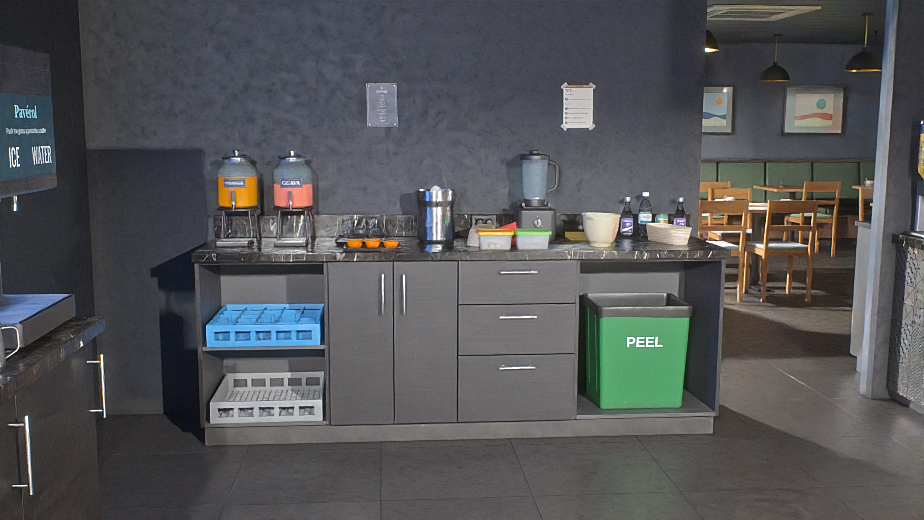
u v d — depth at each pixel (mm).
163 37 4443
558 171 4502
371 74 4551
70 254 4252
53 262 4033
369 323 4163
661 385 4423
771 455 4151
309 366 4715
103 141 4489
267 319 4340
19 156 2224
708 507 3580
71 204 4271
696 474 3920
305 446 4239
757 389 5196
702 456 4134
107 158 4502
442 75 4582
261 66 4501
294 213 4618
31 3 3804
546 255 4146
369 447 4230
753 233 8423
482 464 4024
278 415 4208
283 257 4047
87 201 4502
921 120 4693
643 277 4798
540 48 4603
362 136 4591
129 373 4664
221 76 4492
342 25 4506
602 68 4644
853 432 4470
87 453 2565
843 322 6995
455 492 3715
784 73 10496
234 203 4274
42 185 2374
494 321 4211
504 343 4230
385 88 4564
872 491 3745
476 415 4269
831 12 8554
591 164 4710
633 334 4363
